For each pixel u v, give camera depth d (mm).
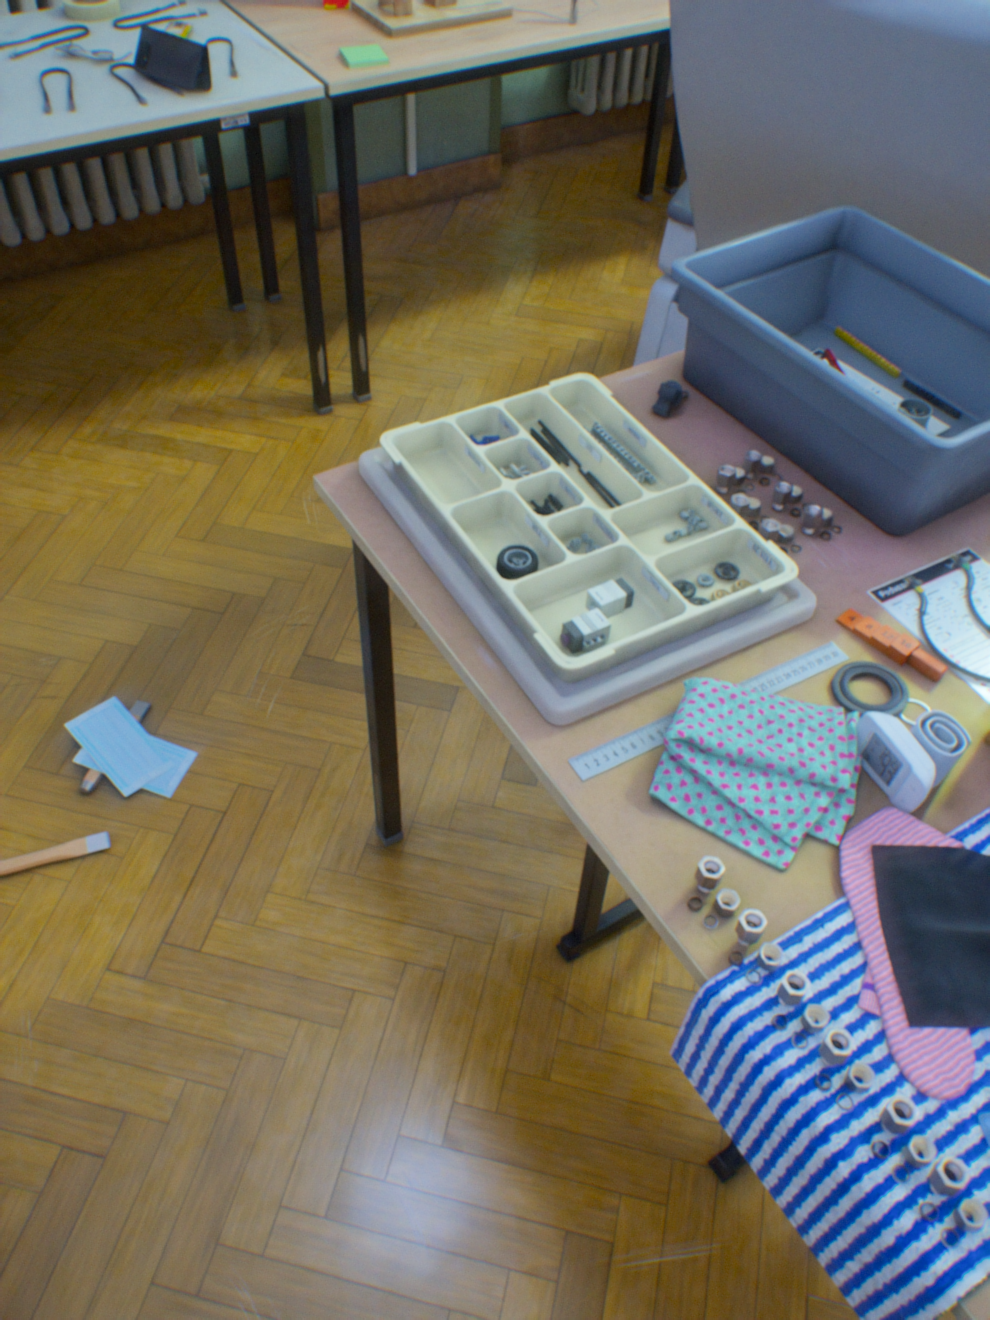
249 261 2984
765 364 1237
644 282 2974
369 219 3165
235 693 1960
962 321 1326
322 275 2946
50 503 2290
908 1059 802
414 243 3079
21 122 1848
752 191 1758
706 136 1703
